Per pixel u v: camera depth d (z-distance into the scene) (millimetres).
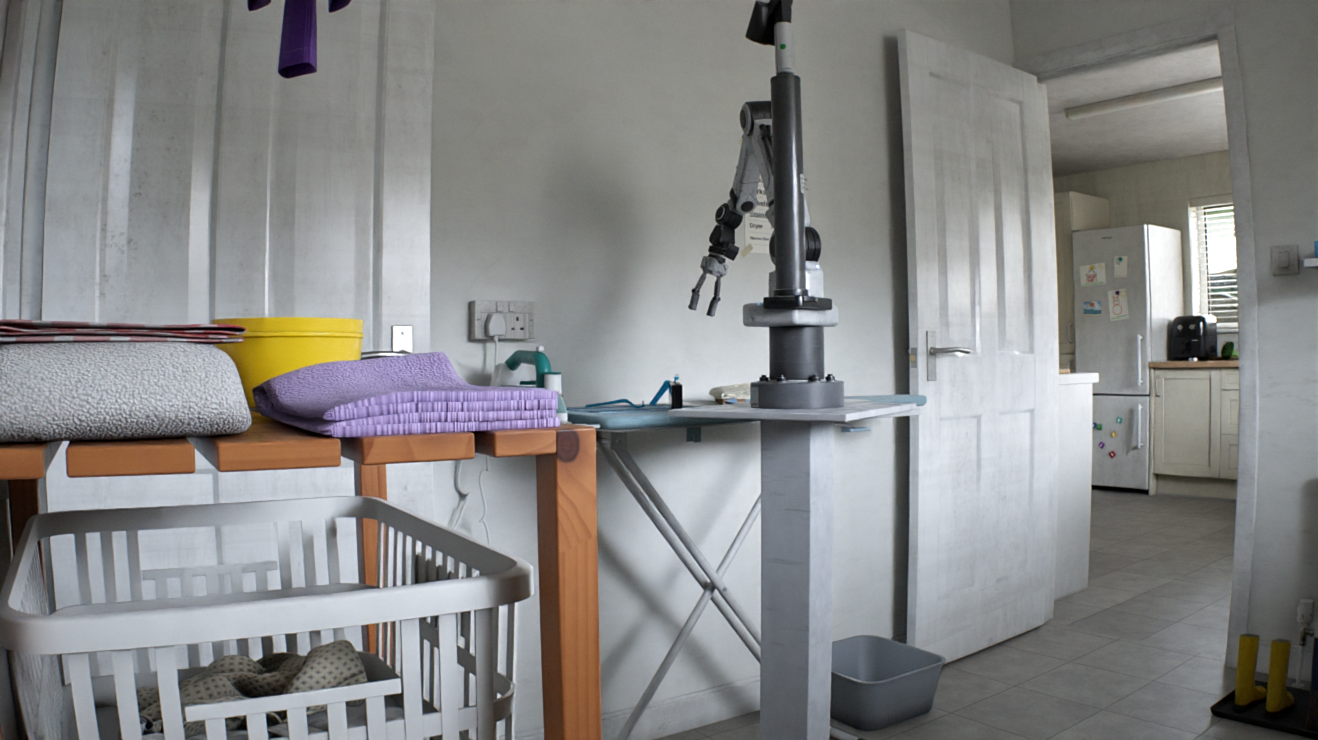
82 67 1480
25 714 463
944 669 2744
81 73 1480
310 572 918
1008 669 2696
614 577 2259
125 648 465
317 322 812
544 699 596
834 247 2680
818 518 1633
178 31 1576
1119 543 4389
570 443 583
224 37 1624
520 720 2109
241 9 1634
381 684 559
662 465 2342
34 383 430
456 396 561
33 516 746
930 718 2355
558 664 578
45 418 427
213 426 487
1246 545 2467
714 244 1981
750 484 2495
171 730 485
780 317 1565
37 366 440
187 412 474
